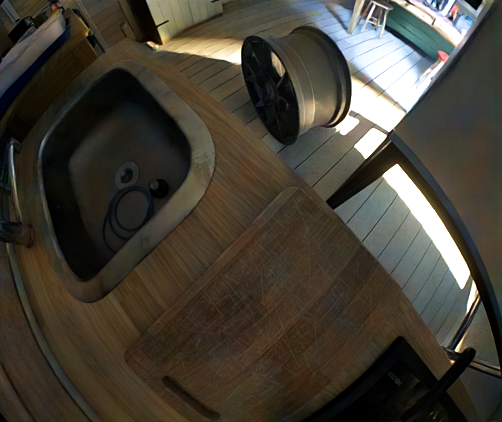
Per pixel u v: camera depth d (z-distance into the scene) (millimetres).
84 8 711
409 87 1275
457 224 288
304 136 1135
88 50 338
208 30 1464
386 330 206
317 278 209
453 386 156
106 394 178
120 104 429
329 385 191
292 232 221
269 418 165
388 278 205
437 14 607
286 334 195
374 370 183
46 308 210
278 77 767
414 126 260
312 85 686
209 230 243
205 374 183
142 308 220
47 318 205
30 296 212
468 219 249
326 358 185
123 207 401
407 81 1295
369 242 986
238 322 199
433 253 953
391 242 982
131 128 450
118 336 208
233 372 184
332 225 222
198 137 269
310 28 654
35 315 203
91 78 336
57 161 349
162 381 179
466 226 261
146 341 192
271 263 214
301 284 208
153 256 236
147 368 182
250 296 206
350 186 594
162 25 1228
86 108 357
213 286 209
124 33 1301
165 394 173
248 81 1032
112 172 423
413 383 174
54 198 295
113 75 344
